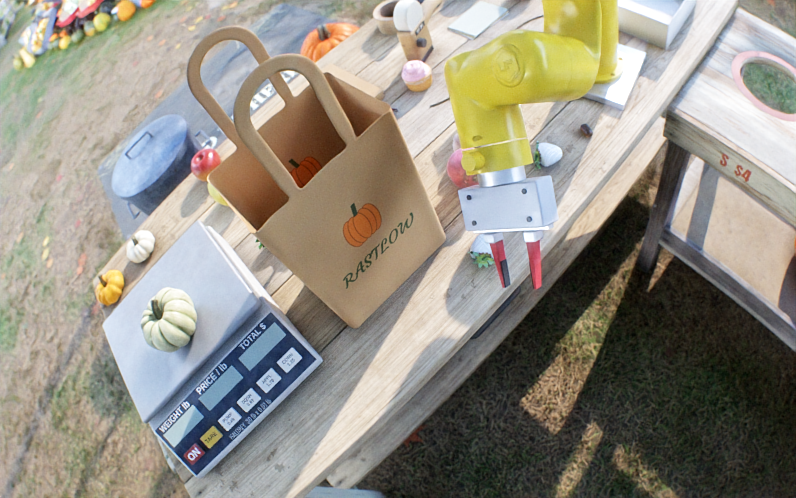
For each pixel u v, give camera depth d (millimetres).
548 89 409
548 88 407
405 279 755
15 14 11687
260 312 714
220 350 703
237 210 625
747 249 1067
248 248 891
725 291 1078
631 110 787
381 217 626
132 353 725
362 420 671
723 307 1241
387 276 717
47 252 2470
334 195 544
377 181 580
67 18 4448
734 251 1079
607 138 774
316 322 771
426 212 689
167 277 780
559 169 774
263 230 498
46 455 1722
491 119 471
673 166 946
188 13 3454
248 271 823
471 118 479
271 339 705
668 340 1262
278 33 2705
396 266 718
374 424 667
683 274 1337
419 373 682
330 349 741
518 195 489
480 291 715
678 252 1161
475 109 474
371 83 1016
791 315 938
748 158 708
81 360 1911
